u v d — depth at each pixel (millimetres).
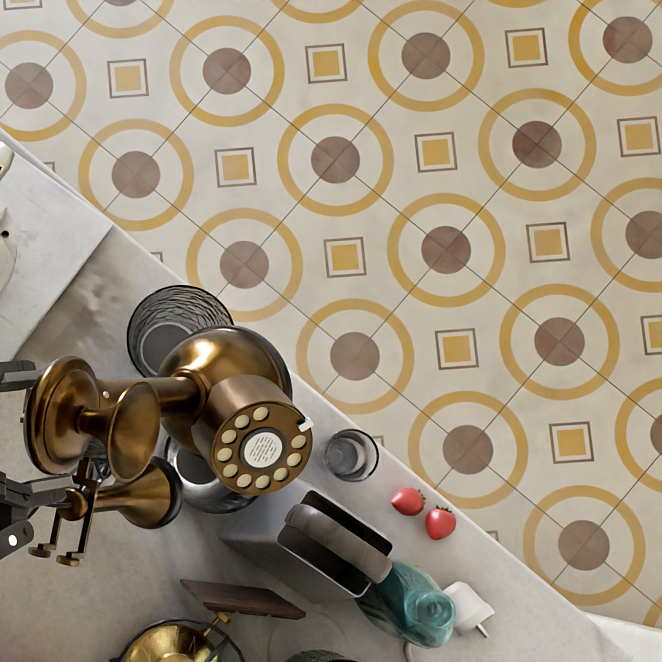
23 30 2166
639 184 2135
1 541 756
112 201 2137
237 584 1229
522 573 1229
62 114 2152
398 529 1233
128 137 2147
